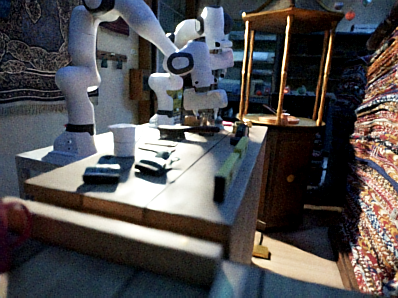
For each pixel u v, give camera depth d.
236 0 4.699
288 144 1.858
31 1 1.697
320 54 4.476
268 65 7.719
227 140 1.108
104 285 0.352
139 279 0.367
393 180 1.119
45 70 1.867
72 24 1.080
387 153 1.171
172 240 0.376
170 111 1.923
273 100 3.081
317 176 2.510
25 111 1.764
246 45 1.881
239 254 0.677
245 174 0.700
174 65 1.083
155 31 1.114
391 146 1.139
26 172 1.197
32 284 0.346
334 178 2.883
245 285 0.366
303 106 2.997
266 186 1.943
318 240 1.973
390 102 1.257
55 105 2.056
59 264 0.387
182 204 0.512
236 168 0.672
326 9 1.708
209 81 1.105
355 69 2.545
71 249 0.423
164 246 0.365
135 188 0.576
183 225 0.477
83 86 1.126
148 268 0.382
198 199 0.537
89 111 1.194
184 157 0.830
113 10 1.061
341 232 1.905
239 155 0.750
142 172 0.678
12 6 1.576
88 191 0.548
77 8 1.070
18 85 1.687
